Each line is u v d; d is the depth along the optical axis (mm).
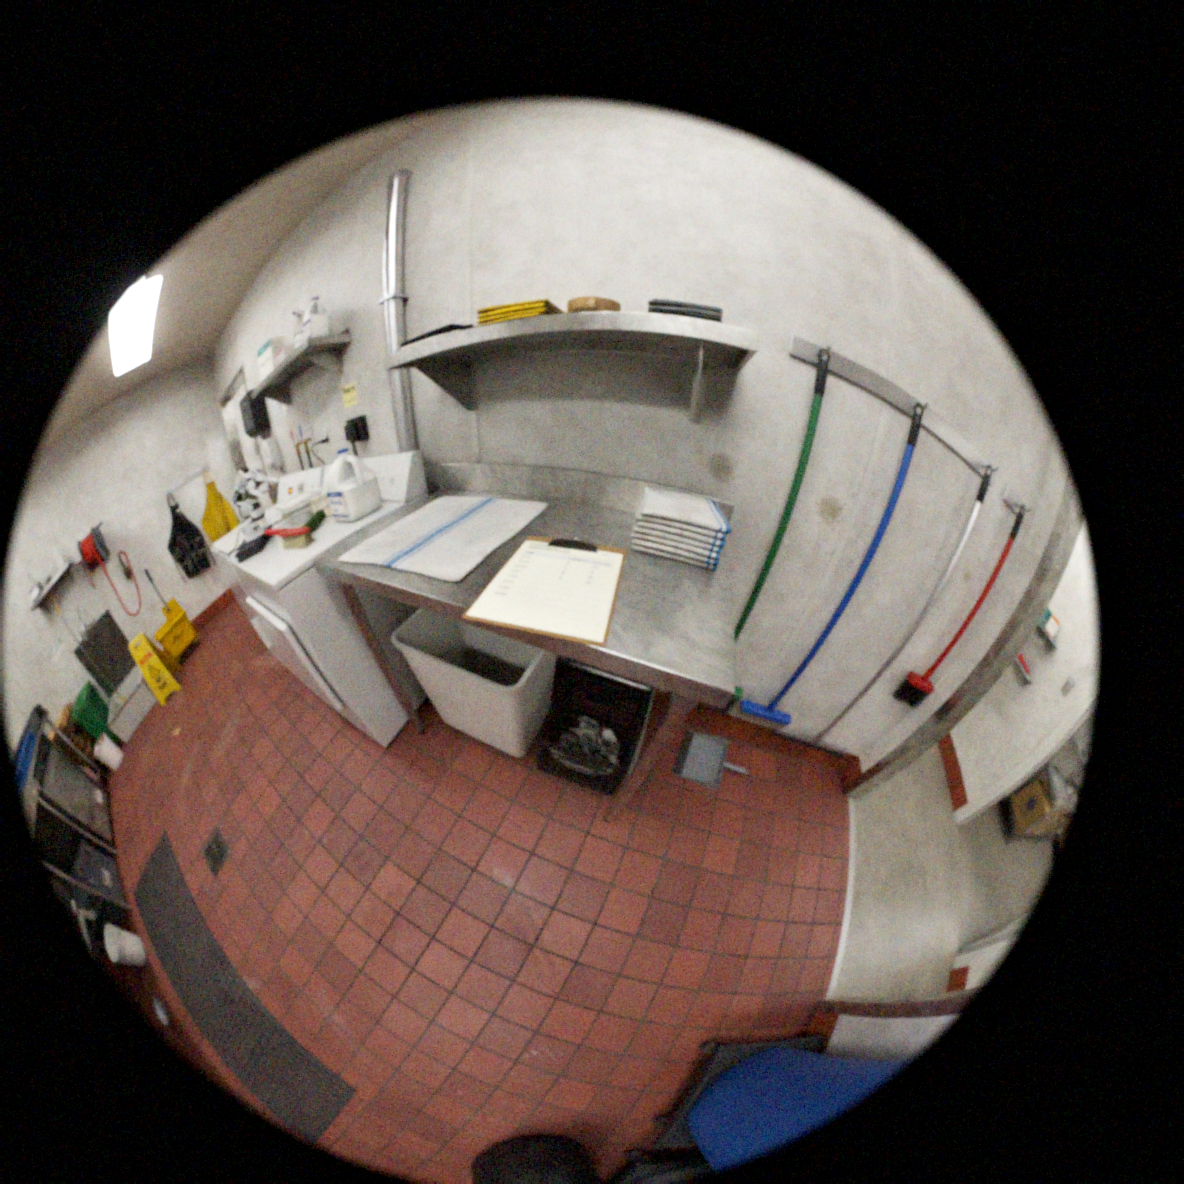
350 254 341
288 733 1247
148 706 1108
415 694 1199
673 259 291
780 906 699
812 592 728
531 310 395
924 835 624
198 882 523
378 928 696
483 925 763
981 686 318
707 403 556
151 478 853
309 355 620
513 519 757
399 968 596
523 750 1189
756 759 1194
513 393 734
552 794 1138
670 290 367
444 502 894
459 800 1107
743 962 572
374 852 912
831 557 632
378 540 704
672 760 1229
